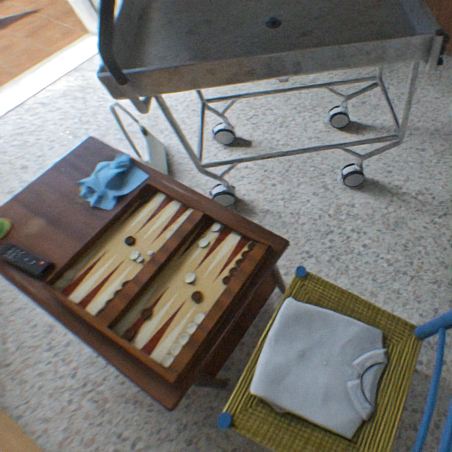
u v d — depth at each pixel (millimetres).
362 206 1532
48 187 1109
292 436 706
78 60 2169
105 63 779
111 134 1813
